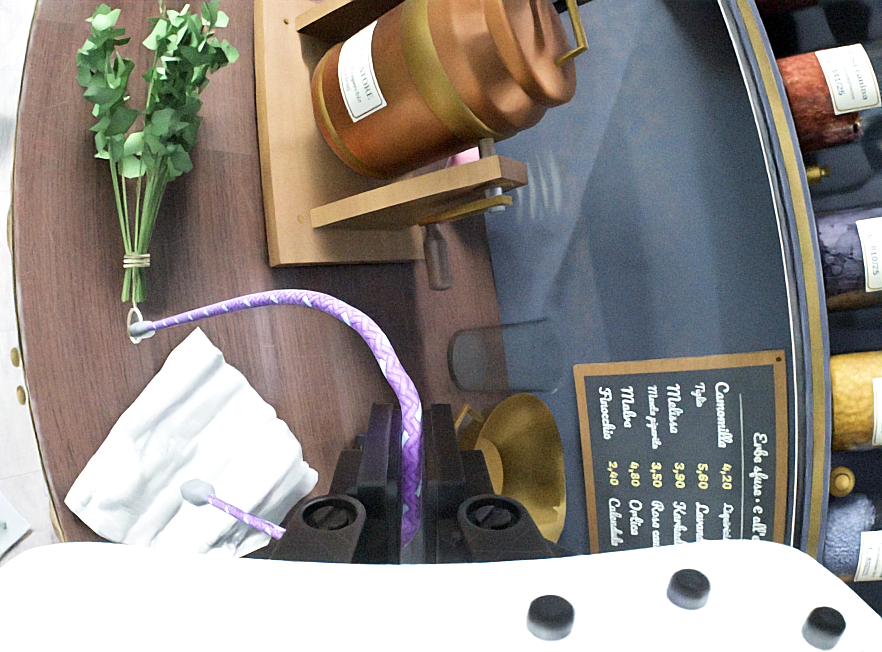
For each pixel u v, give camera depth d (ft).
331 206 1.385
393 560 0.276
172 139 1.005
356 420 1.582
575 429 2.161
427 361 1.905
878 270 1.003
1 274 2.623
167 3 1.129
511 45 0.978
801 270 1.043
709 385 1.731
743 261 1.648
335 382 1.533
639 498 1.940
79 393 0.911
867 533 1.035
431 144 1.273
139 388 1.033
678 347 1.840
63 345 0.894
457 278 2.127
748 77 1.082
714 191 1.689
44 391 0.844
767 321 1.607
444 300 2.036
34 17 0.823
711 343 1.753
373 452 0.296
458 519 0.243
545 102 1.118
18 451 2.575
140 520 0.955
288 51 1.394
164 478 1.026
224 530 1.066
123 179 0.992
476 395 2.141
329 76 1.262
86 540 0.855
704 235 1.734
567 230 2.102
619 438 1.986
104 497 0.876
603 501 2.050
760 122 1.083
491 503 0.263
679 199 1.780
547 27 1.077
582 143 2.011
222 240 1.265
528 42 0.998
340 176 1.534
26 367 0.819
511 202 1.237
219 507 0.653
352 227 1.519
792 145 1.019
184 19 0.920
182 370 1.095
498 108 1.104
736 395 1.665
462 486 0.264
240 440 1.169
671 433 1.840
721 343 1.728
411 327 1.854
